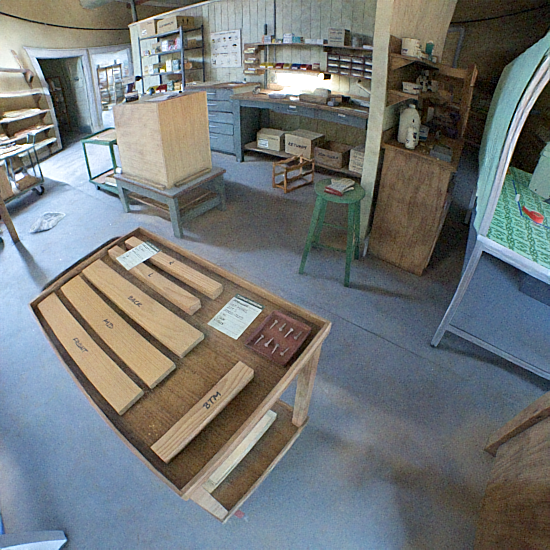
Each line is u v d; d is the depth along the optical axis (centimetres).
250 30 331.0
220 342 86.3
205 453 62.5
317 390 158.3
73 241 267.0
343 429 141.0
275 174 325.4
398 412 145.5
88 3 452.3
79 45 492.0
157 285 98.9
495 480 96.5
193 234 267.2
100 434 133.5
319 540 98.9
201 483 57.3
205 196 280.0
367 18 246.4
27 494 104.5
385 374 163.7
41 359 164.8
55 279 106.7
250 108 386.7
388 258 234.3
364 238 235.3
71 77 572.6
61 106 713.4
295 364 77.4
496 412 135.4
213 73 410.1
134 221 287.9
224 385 72.7
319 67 307.0
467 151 523.9
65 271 110.2
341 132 358.7
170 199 240.0
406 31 155.7
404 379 160.3
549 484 73.0
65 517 99.1
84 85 556.3
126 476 118.3
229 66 385.3
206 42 378.2
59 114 687.3
